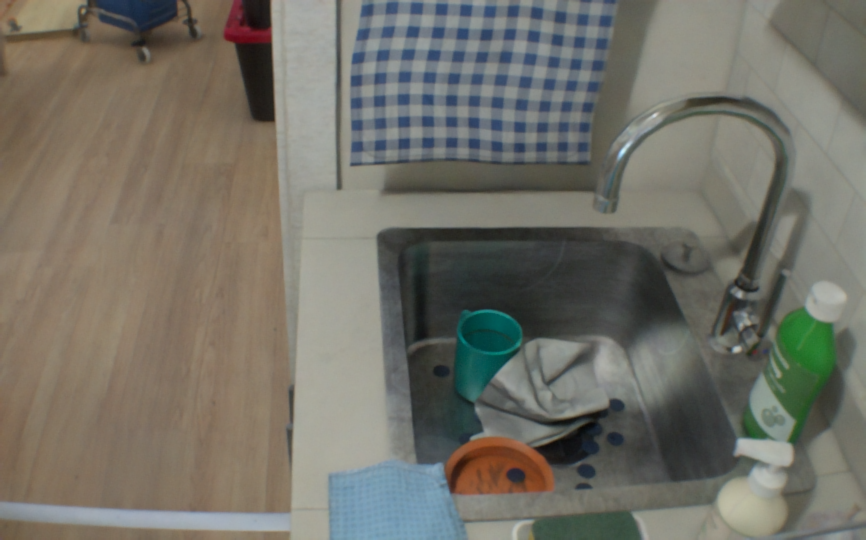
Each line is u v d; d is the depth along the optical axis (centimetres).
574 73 102.2
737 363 93.0
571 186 122.5
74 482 181.7
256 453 193.0
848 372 83.4
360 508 75.4
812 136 90.9
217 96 333.4
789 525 75.1
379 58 99.5
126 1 347.0
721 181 115.1
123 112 321.2
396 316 97.5
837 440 83.9
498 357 103.3
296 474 79.1
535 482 98.1
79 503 177.2
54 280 238.4
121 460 188.2
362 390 88.4
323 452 81.5
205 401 205.0
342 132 114.7
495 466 99.9
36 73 349.5
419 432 104.8
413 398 109.4
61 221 262.0
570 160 110.3
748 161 107.9
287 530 176.3
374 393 88.1
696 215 117.4
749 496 66.7
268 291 239.5
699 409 93.6
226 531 175.0
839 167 85.3
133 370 211.7
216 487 184.3
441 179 120.4
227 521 176.8
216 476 186.8
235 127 313.6
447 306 115.4
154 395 205.4
